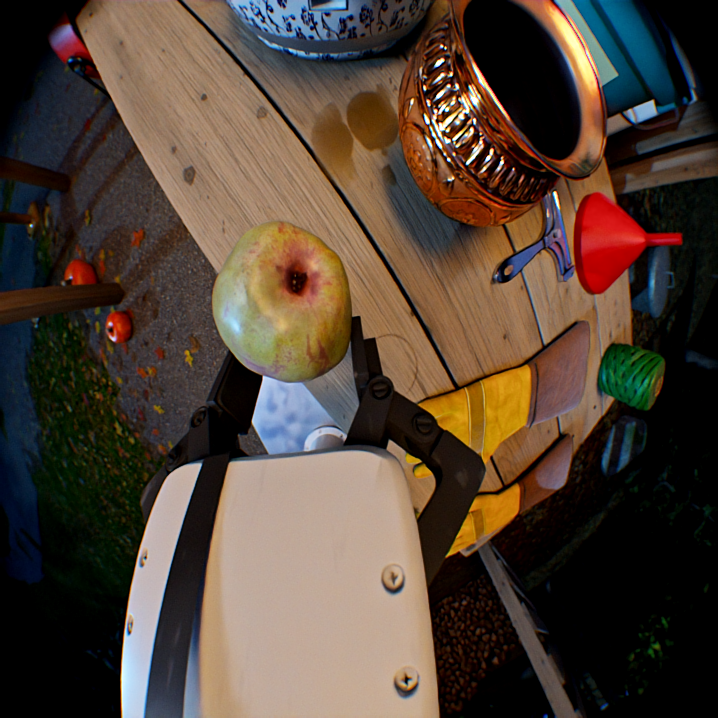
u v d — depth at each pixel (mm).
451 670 1279
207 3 85
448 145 82
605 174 169
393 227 179
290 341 70
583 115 56
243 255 63
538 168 70
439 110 73
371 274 188
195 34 97
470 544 328
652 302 570
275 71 128
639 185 360
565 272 194
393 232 180
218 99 128
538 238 187
